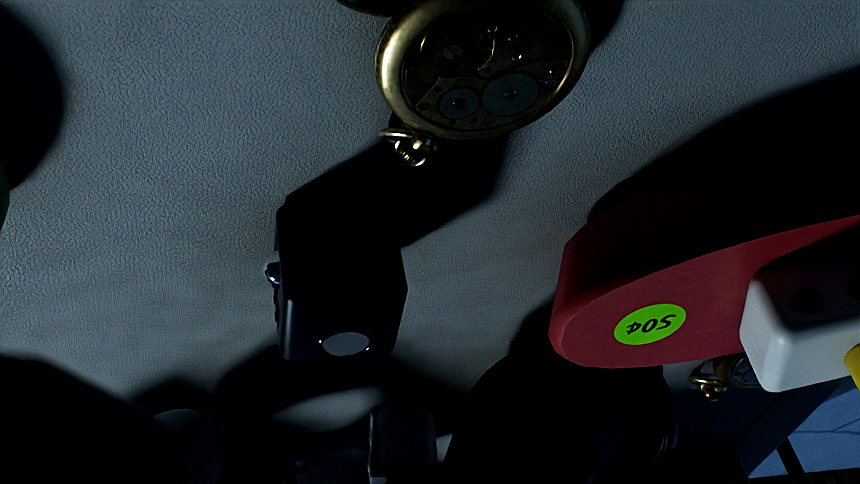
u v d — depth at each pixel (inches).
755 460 18.89
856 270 10.05
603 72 9.51
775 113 10.51
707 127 10.48
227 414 13.55
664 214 10.40
